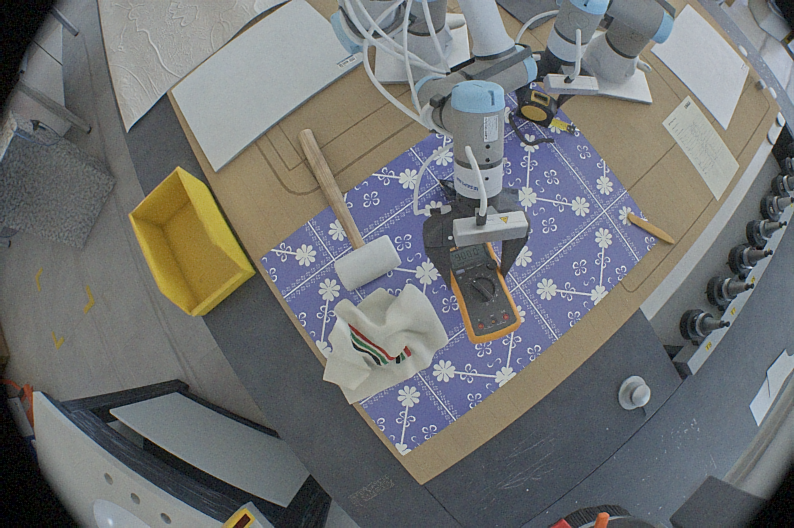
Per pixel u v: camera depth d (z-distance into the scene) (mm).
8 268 1590
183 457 912
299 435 685
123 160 1685
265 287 732
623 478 659
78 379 1489
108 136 1714
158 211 696
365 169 753
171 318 1553
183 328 1546
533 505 656
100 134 1720
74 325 1538
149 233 677
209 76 786
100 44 1855
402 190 744
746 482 358
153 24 839
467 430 674
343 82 785
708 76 800
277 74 781
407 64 508
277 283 718
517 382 688
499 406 681
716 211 739
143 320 1550
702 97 787
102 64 1816
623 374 699
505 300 603
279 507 1103
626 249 725
